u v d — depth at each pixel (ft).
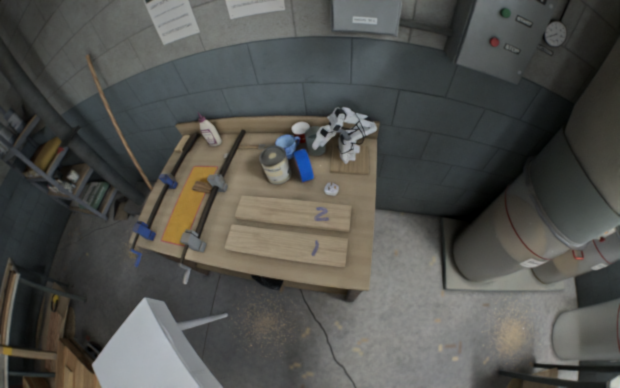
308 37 1.995
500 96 2.120
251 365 3.954
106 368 1.679
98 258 5.054
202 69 2.381
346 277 2.382
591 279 3.516
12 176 2.623
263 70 2.448
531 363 3.447
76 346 2.795
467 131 2.832
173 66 2.264
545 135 2.338
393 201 5.054
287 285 4.155
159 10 1.416
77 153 2.857
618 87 0.618
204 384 1.858
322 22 1.808
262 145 3.248
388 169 4.051
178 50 2.035
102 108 2.780
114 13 1.196
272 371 3.907
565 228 1.798
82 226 5.676
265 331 4.290
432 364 3.828
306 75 2.497
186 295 4.622
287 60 2.301
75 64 1.638
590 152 1.192
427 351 3.966
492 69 1.534
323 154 3.164
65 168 4.912
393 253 4.971
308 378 3.843
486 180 3.719
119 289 4.619
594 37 0.743
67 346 2.475
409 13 1.555
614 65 0.580
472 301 4.354
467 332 4.054
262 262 2.483
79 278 4.702
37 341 3.204
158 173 5.150
